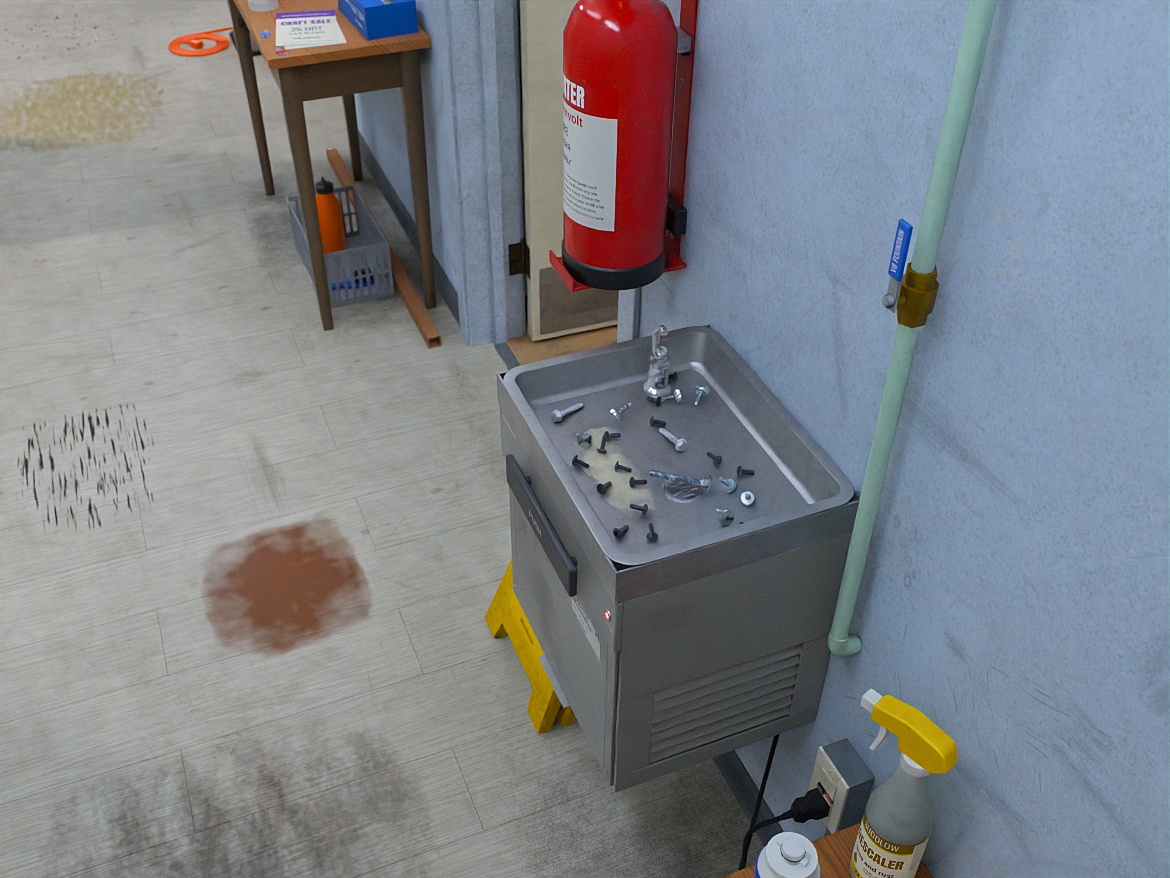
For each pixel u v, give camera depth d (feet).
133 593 7.733
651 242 5.227
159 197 11.998
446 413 9.268
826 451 4.678
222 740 6.840
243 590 7.765
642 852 6.311
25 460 8.766
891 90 3.724
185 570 7.901
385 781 6.637
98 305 10.419
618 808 6.519
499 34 8.380
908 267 3.636
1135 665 3.310
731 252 5.039
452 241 9.765
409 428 9.116
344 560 7.992
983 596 3.915
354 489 8.556
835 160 4.118
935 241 3.534
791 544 4.455
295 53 8.536
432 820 6.447
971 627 4.024
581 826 6.429
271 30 8.887
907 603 4.379
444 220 9.853
